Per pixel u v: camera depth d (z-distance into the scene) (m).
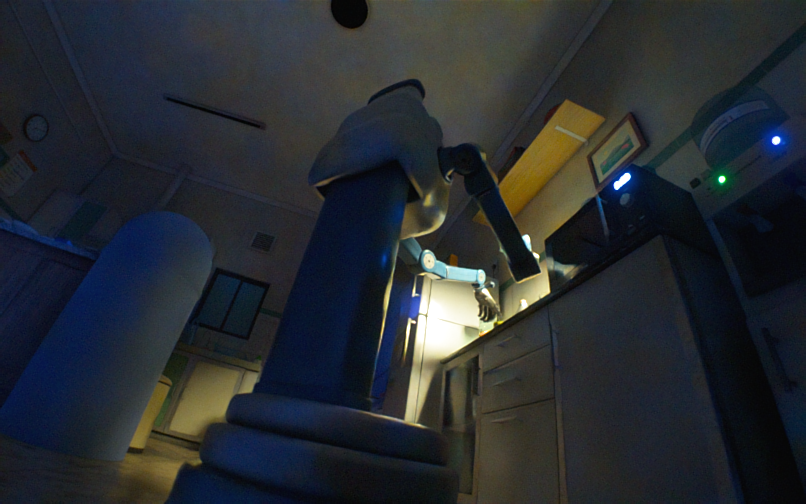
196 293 1.459
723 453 0.539
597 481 0.784
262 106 3.343
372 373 0.677
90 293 1.123
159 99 3.401
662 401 0.696
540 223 2.322
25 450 0.749
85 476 0.718
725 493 0.510
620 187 1.050
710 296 0.770
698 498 0.551
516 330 1.395
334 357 0.648
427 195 1.022
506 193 2.528
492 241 3.027
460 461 1.761
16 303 1.331
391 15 2.474
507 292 2.490
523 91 2.824
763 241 0.741
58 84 2.991
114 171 4.084
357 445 0.530
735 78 1.130
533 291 2.161
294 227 4.525
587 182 1.926
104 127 3.806
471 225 3.683
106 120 3.737
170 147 4.002
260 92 3.206
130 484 0.791
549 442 0.999
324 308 0.732
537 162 2.244
